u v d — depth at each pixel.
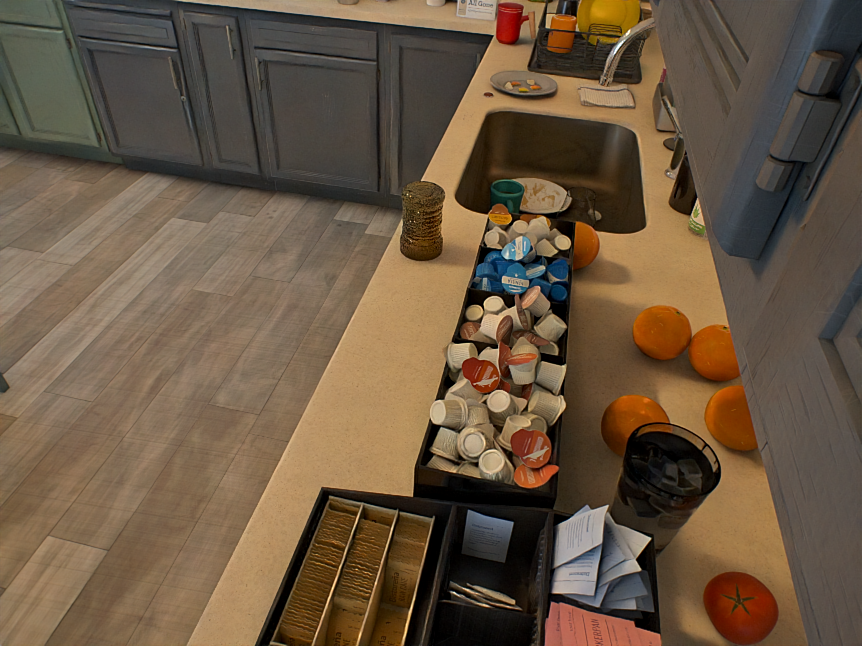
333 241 2.760
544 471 0.587
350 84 2.570
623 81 1.833
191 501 1.714
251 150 2.867
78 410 1.947
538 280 0.806
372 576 0.571
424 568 0.592
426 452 0.632
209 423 1.930
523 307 0.770
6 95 3.041
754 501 0.721
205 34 2.571
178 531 1.643
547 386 0.673
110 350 2.163
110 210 2.882
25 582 1.520
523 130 1.692
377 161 2.762
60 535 1.620
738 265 0.257
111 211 2.876
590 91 1.741
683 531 0.686
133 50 2.679
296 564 0.575
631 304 1.003
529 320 0.763
